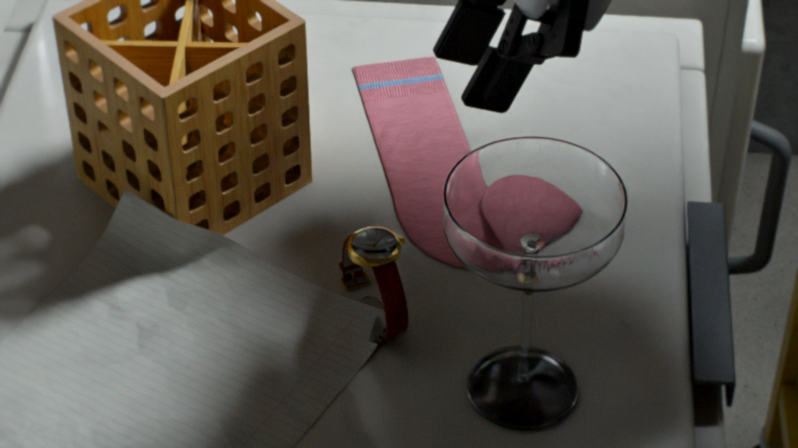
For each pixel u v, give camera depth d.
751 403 2.367
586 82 1.354
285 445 1.088
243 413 1.107
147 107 1.147
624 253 1.214
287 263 1.207
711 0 1.484
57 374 1.131
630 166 1.282
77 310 1.174
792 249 2.586
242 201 1.224
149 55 1.196
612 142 1.301
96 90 1.181
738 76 1.635
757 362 2.421
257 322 1.165
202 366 1.136
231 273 1.198
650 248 1.218
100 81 1.170
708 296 1.178
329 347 1.149
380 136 1.303
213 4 1.241
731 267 1.844
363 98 1.337
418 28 1.405
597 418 1.105
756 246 1.820
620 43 1.390
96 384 1.125
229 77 1.149
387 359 1.142
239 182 1.211
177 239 1.195
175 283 1.192
